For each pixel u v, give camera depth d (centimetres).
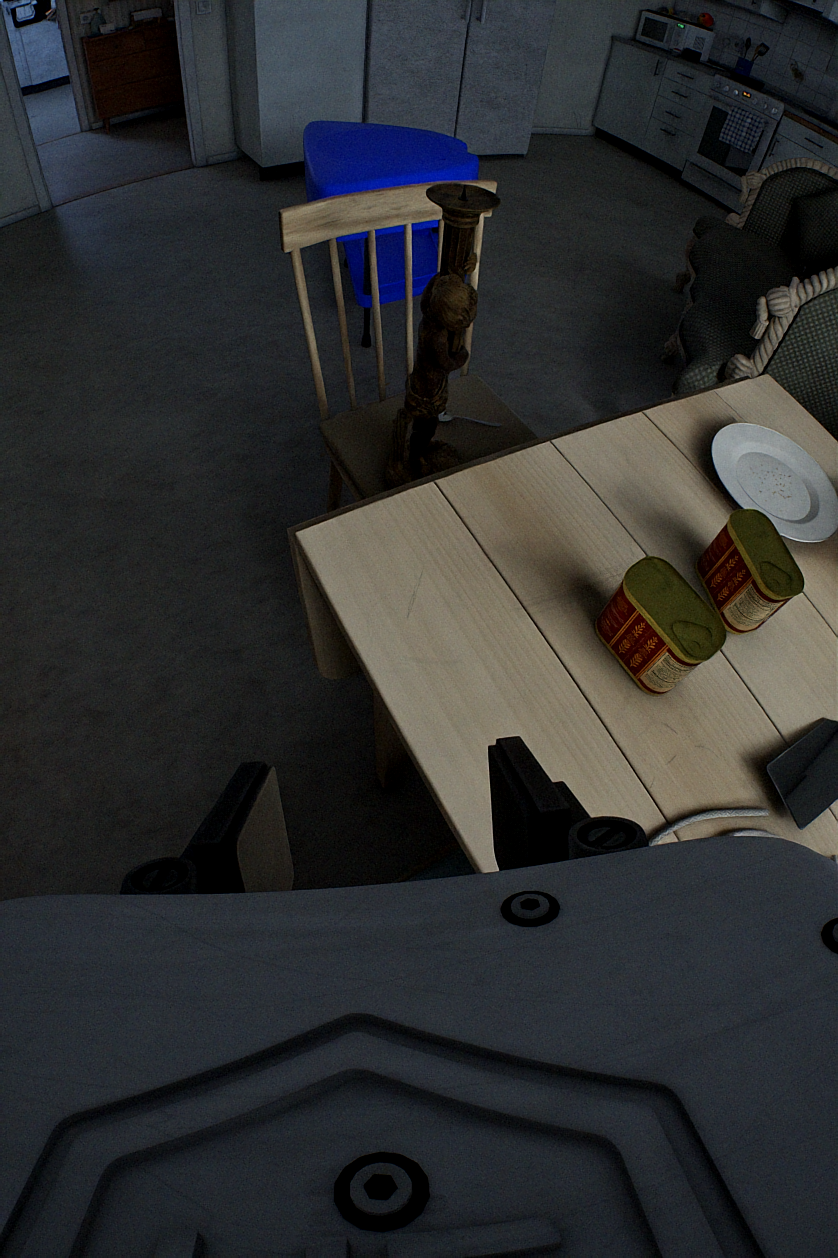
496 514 59.2
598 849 7.8
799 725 49.7
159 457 156.2
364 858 108.3
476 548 56.8
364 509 58.1
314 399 172.6
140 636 127.8
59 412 164.0
